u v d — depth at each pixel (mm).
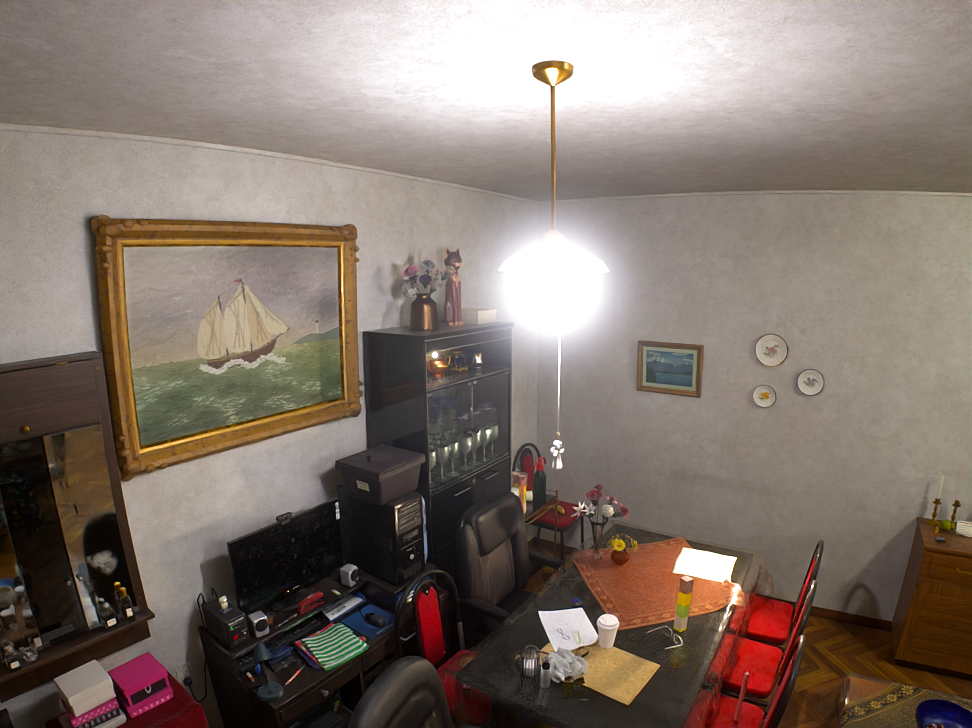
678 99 1540
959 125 1418
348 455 2741
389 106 1646
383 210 2779
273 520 2383
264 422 2277
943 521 2651
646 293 3709
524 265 1303
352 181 2584
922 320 2748
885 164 2114
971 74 1036
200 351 2011
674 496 3799
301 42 1112
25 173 1410
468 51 1218
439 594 2596
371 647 2194
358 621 2353
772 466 3380
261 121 1718
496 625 2706
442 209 3168
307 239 2351
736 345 3414
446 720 1681
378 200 2741
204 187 1961
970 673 2397
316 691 1943
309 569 2339
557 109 1699
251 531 2286
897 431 2906
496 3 970
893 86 1204
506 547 2911
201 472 2070
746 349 3381
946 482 2758
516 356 4017
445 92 1526
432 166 2665
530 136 2067
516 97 1579
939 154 1804
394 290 2909
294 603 2257
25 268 1455
